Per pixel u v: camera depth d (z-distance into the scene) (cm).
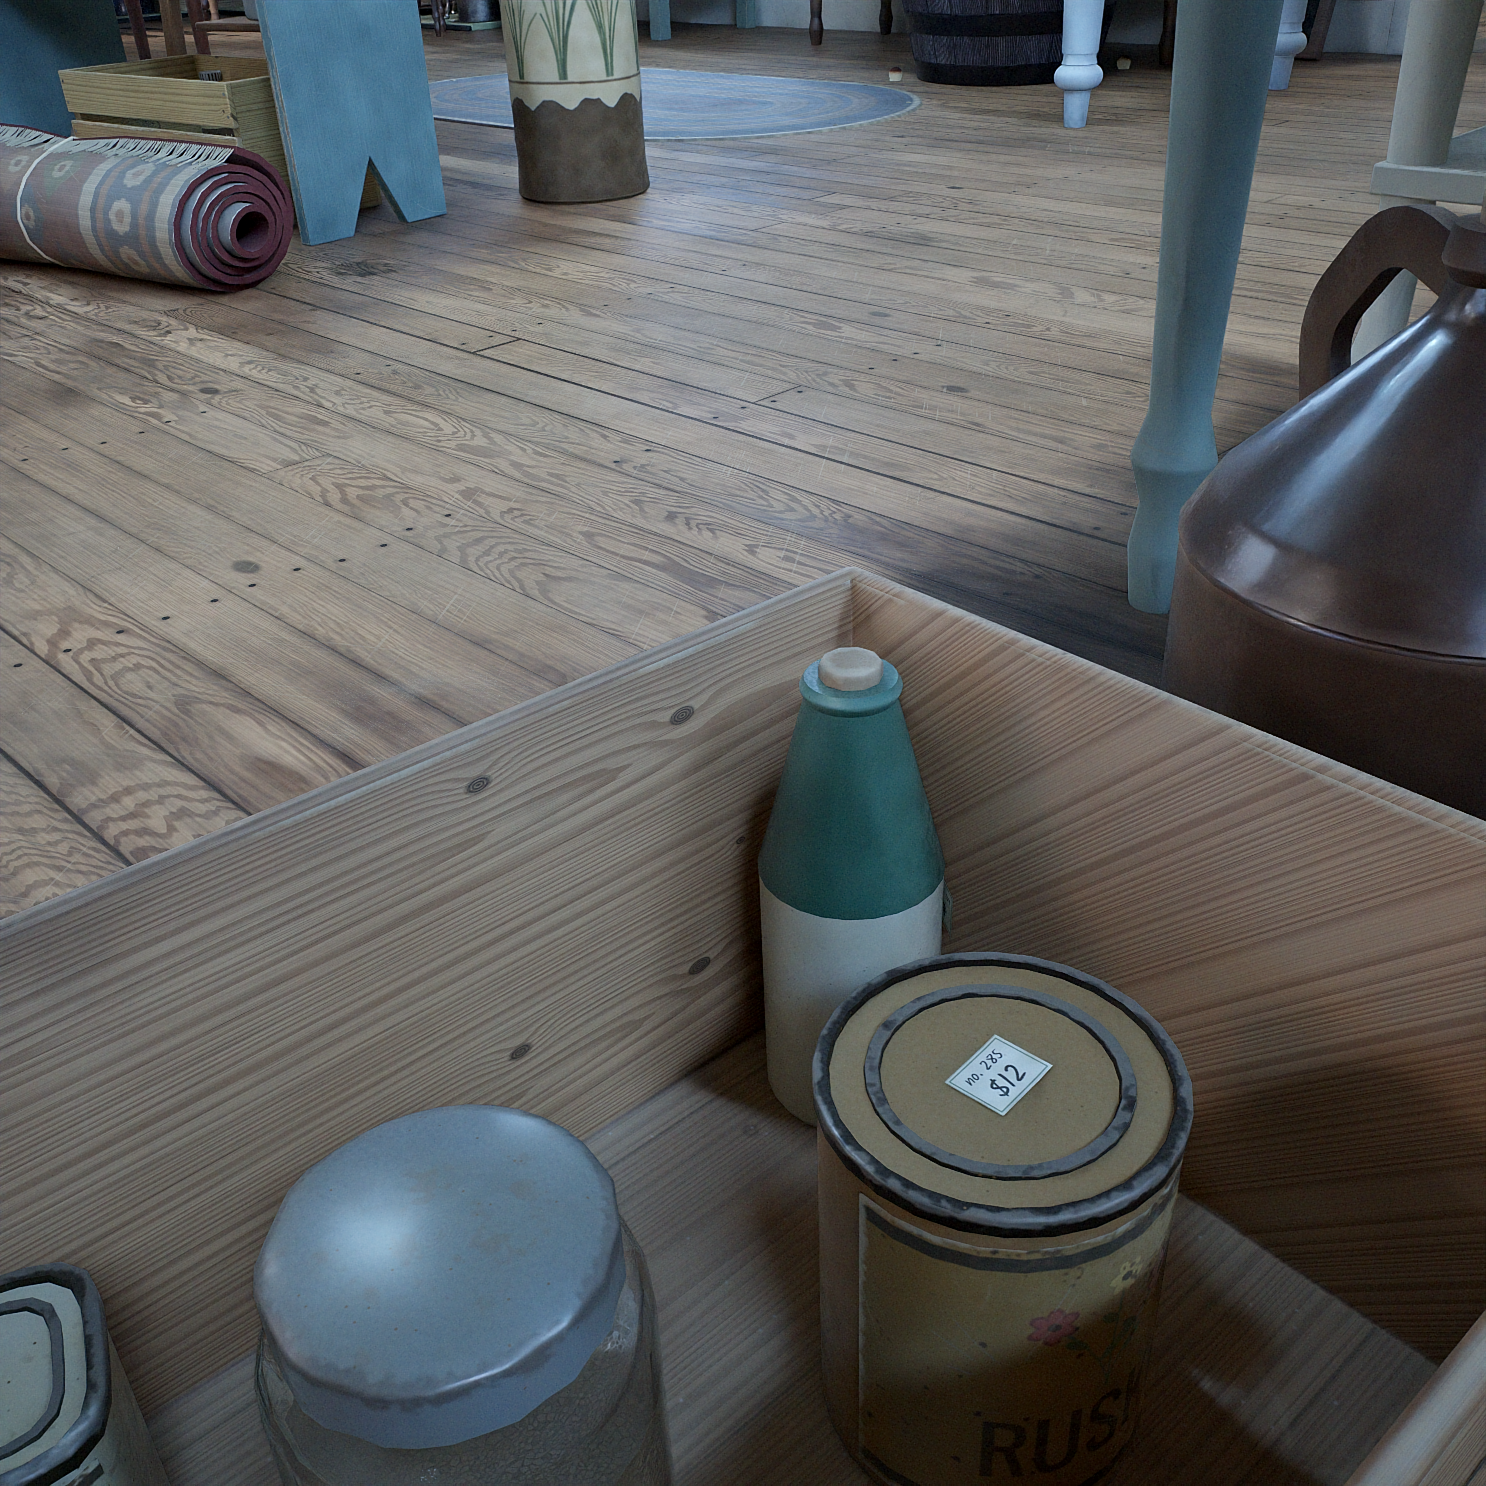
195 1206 44.4
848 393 136.2
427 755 44.0
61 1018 39.0
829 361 145.3
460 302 171.5
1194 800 45.3
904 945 50.9
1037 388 135.3
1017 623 93.8
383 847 44.0
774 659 52.7
